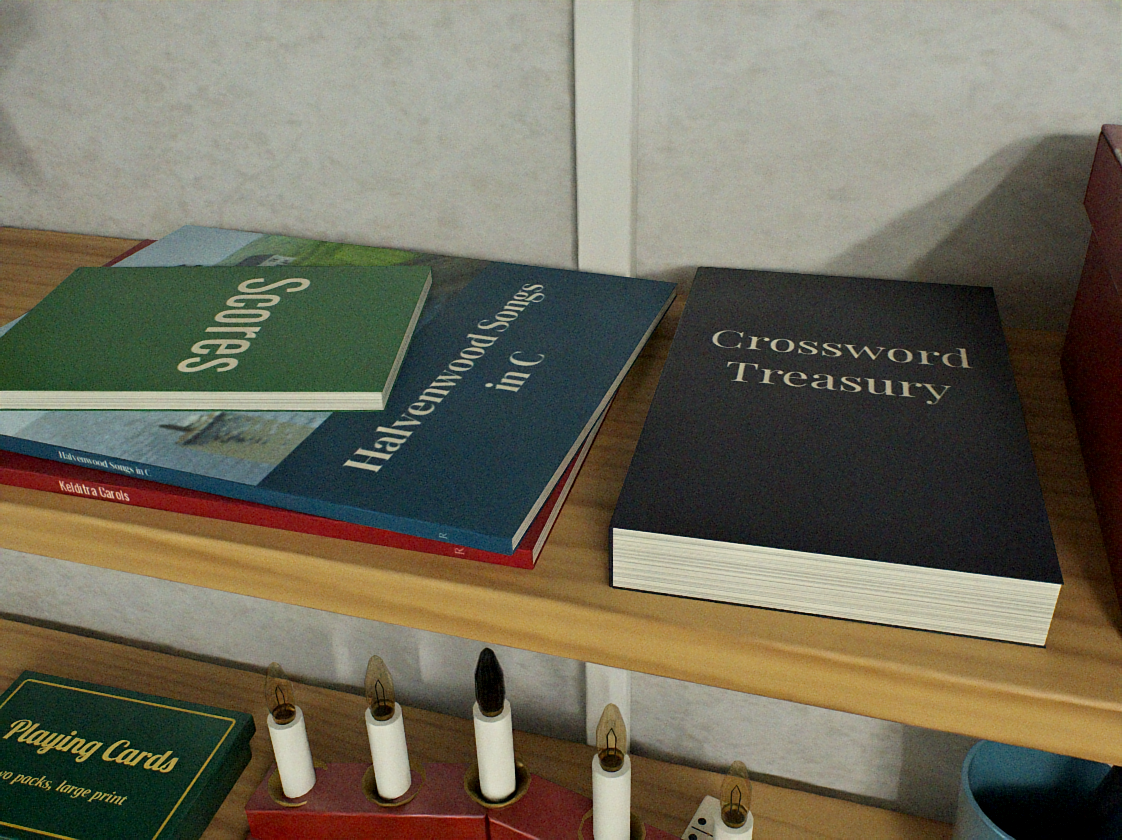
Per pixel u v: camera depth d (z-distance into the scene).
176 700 0.611
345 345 0.374
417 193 0.483
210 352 0.372
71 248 0.517
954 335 0.369
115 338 0.383
